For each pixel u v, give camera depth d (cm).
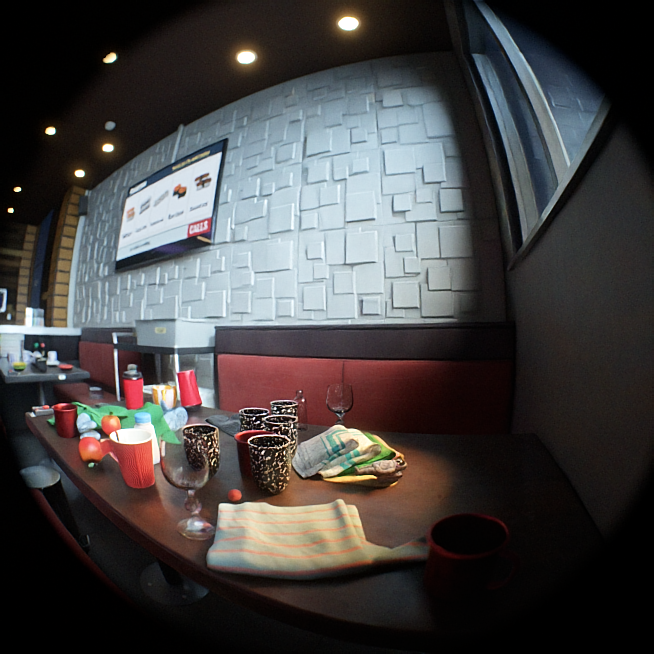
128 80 146.8
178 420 80.5
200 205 200.1
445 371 124.0
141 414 56.1
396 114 162.5
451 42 139.8
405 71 160.4
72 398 195.5
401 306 158.6
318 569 27.8
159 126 225.2
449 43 141.4
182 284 216.5
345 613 21.3
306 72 185.8
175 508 39.5
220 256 204.6
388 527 39.1
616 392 30.4
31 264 355.7
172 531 32.8
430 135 154.1
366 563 28.6
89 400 192.9
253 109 201.8
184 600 70.1
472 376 119.6
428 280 154.4
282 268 183.7
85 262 295.3
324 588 25.6
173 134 242.0
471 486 49.5
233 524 36.2
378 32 140.4
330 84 179.3
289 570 27.4
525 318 97.3
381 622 19.5
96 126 188.3
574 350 49.7
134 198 238.1
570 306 52.1
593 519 27.5
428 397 125.5
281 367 150.5
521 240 112.1
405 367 130.2
